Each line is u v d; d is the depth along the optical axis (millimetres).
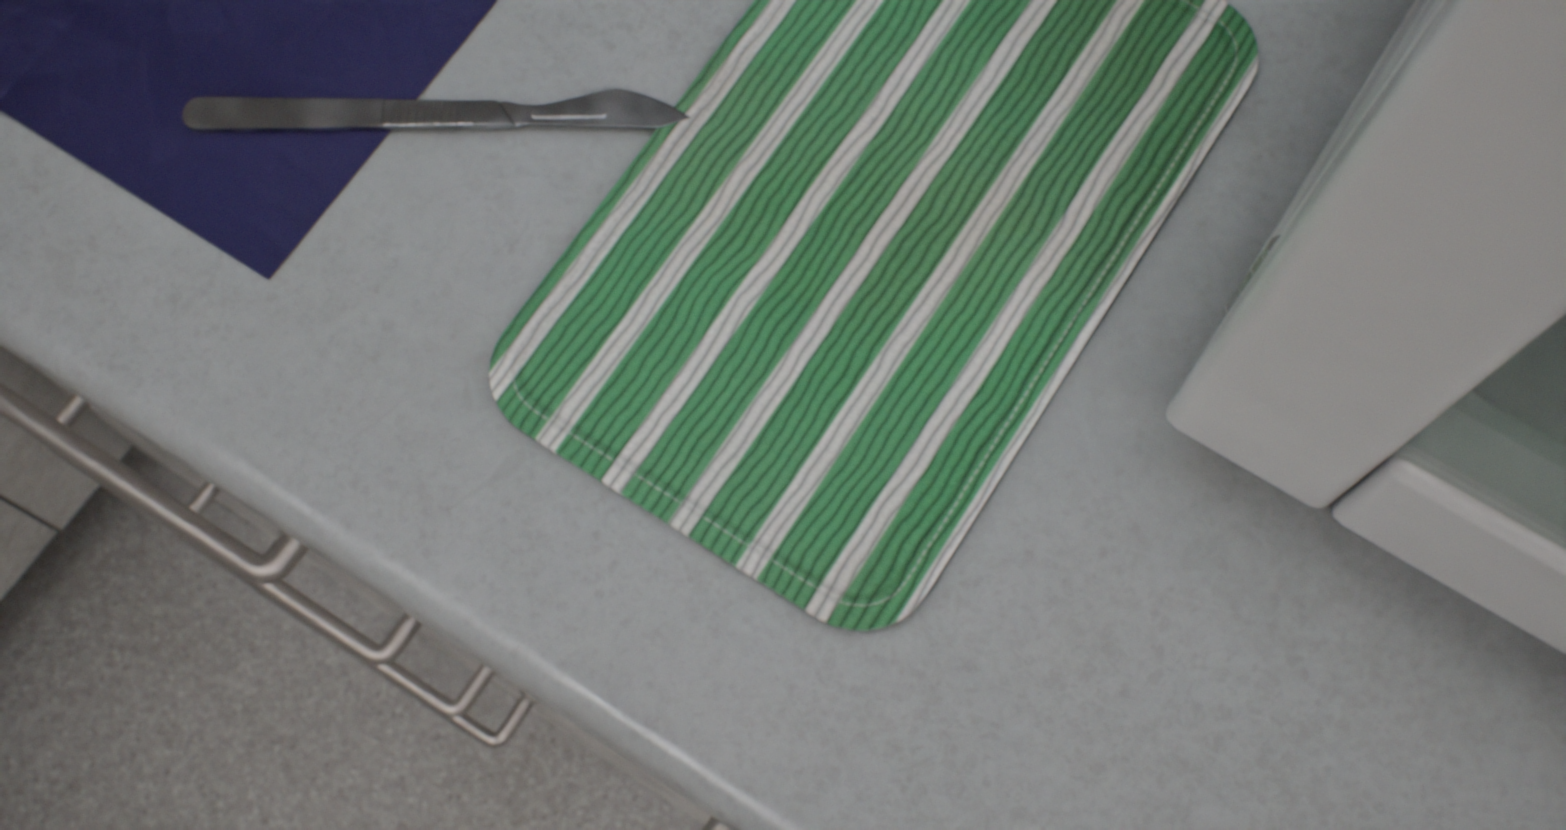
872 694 435
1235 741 432
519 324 465
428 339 468
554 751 1317
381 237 478
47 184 483
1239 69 493
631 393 458
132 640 1345
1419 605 444
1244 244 478
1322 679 437
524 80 495
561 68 496
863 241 474
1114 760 430
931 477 451
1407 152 281
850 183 480
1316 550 449
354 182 484
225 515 1379
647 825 1299
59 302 471
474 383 463
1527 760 431
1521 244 285
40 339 468
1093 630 441
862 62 493
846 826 424
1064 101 489
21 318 469
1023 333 465
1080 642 440
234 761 1313
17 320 469
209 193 481
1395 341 335
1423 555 413
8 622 1349
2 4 501
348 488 453
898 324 466
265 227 478
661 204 477
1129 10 499
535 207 481
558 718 1089
